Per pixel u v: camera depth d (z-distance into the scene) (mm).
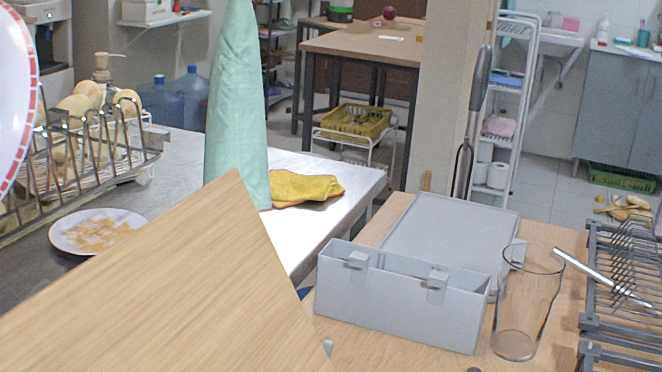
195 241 570
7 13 548
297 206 1211
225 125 876
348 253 971
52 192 660
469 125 1479
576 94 3912
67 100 1088
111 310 466
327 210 1205
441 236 1189
